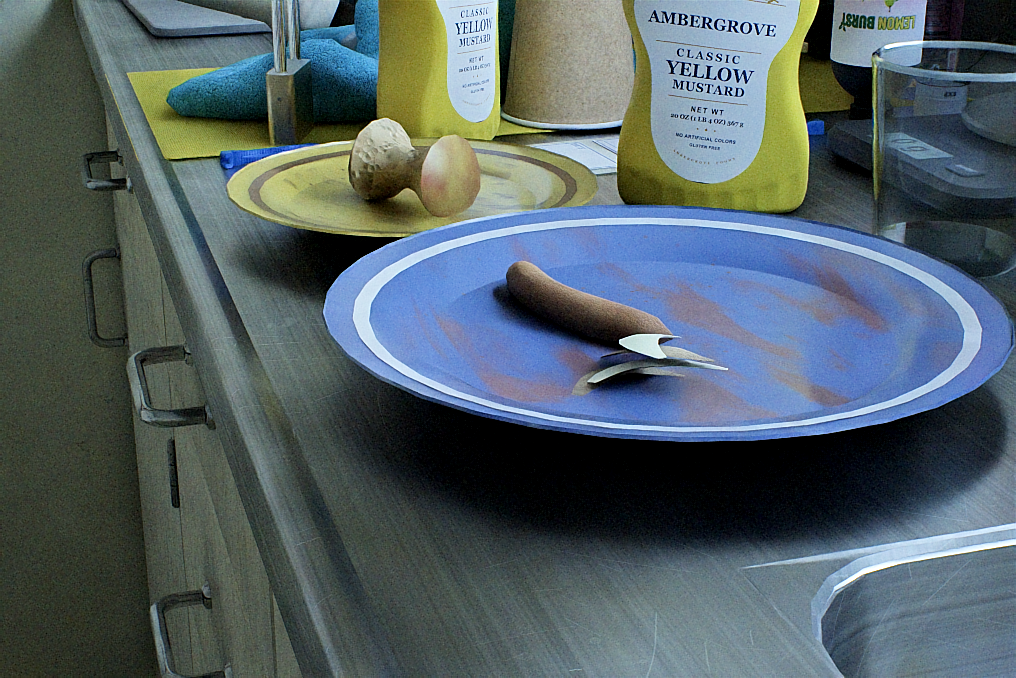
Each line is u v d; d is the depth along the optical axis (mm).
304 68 920
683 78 760
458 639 414
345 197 797
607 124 951
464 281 656
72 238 1615
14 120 1558
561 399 550
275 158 824
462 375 567
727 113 762
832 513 482
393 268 646
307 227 703
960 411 556
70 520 1719
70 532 1723
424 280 643
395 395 569
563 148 906
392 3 851
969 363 547
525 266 644
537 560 454
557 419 502
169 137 931
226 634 900
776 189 774
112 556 1748
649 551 460
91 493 1715
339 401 563
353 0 1434
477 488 498
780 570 450
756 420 509
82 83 1565
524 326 622
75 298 1637
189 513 1069
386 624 421
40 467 1688
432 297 635
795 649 410
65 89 1562
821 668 402
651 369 578
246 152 875
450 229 691
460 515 481
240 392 561
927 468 512
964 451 525
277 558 478
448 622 422
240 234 754
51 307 1632
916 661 473
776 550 460
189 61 1160
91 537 1733
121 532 1742
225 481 813
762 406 545
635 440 532
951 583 469
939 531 472
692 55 755
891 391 531
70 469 1699
